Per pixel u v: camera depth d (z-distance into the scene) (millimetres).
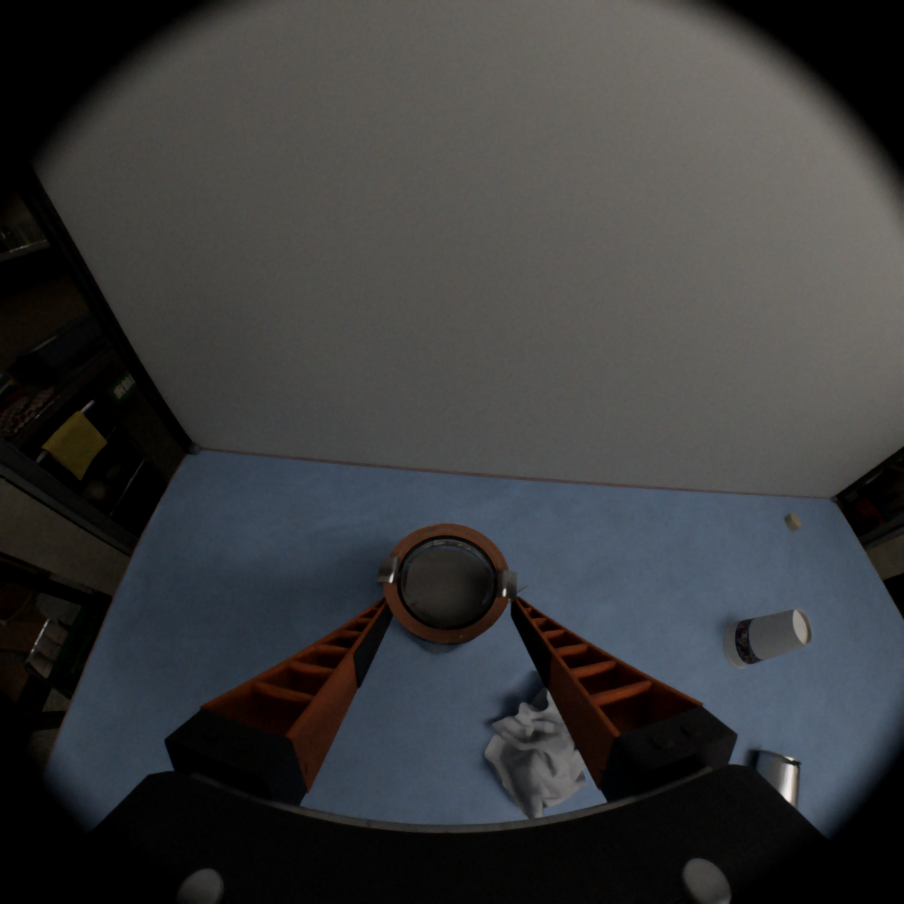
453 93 107
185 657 223
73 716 120
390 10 60
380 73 93
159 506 346
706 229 156
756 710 209
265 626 278
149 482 846
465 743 224
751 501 468
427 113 119
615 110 103
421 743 221
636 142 118
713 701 232
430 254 216
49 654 357
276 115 105
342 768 190
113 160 87
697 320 230
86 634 458
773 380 261
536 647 102
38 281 359
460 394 341
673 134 105
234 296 229
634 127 109
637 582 356
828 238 114
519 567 367
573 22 62
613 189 153
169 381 309
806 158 78
